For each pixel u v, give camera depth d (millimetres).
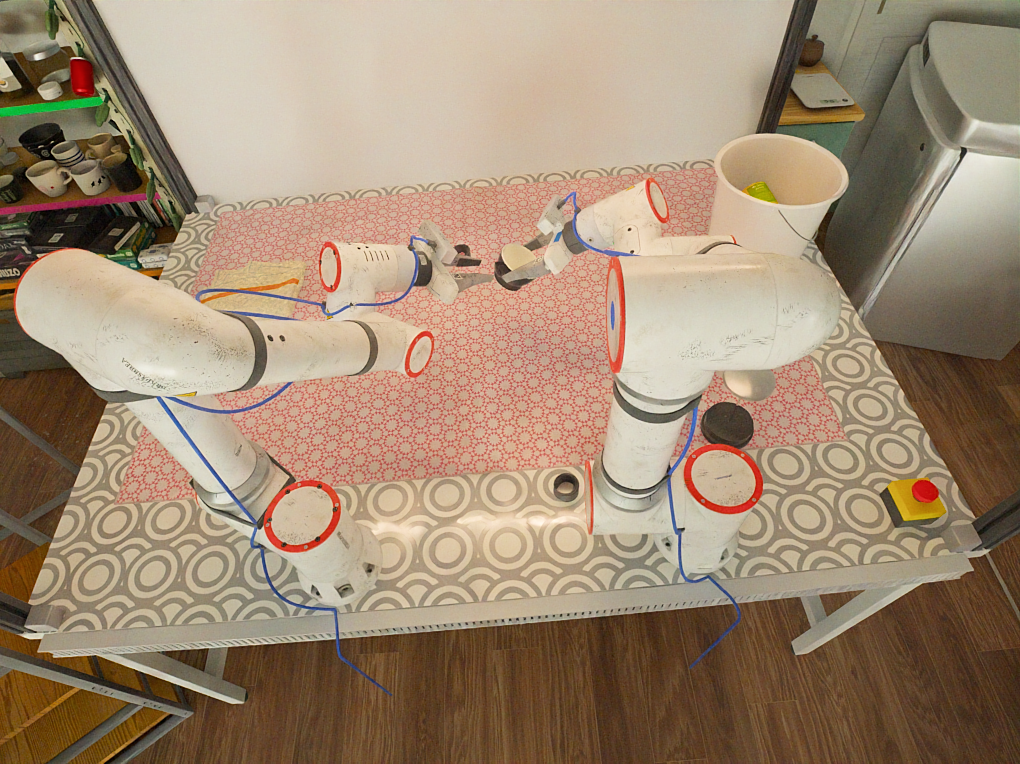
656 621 1777
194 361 563
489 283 1448
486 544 1044
